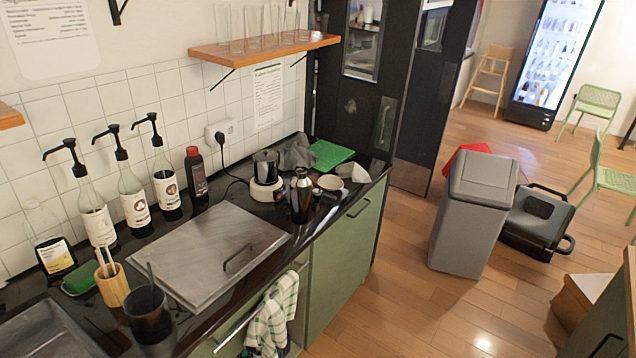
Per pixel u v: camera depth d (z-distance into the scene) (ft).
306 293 5.159
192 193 4.714
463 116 16.338
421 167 10.083
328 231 4.851
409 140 9.938
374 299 7.287
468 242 7.394
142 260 3.764
